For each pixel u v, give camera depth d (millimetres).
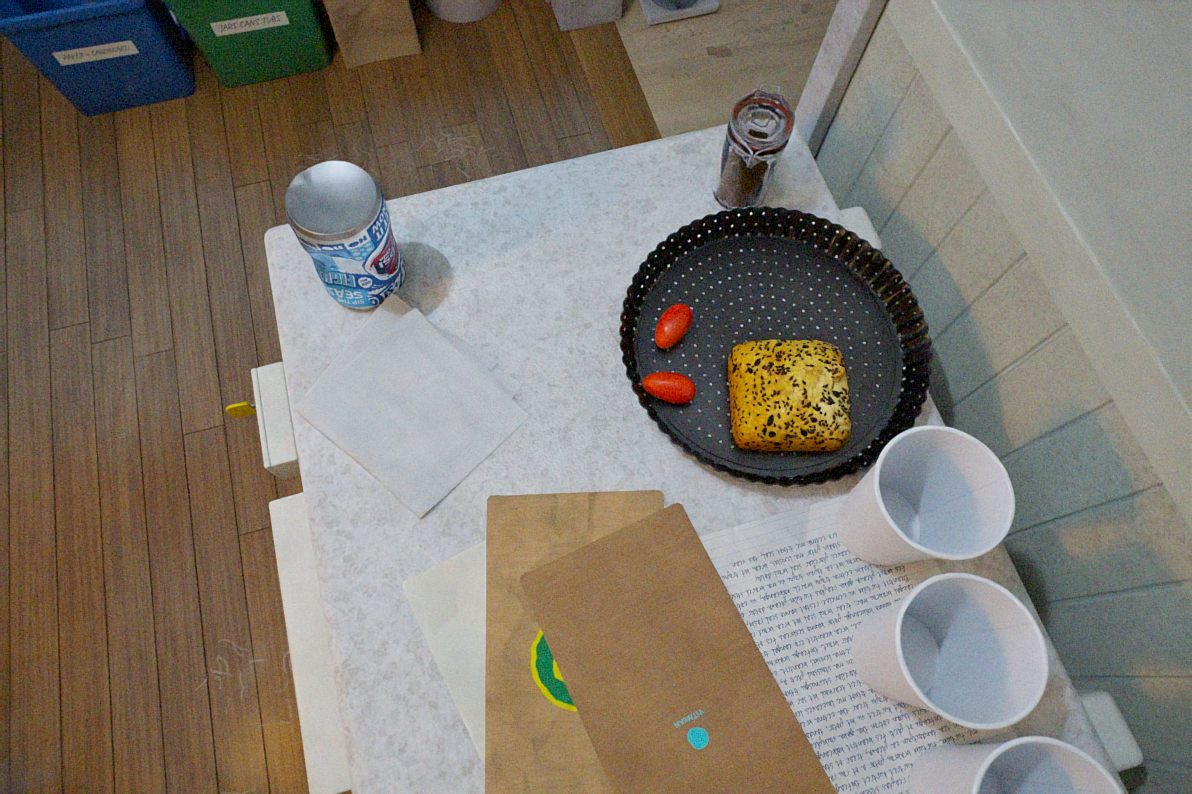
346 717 510
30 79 1787
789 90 1793
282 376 608
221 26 1620
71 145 1719
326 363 604
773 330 616
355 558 548
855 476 573
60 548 1386
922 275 681
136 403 1491
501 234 650
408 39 1788
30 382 1505
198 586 1366
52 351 1531
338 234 517
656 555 547
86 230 1636
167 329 1550
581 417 589
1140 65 430
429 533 555
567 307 624
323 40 1743
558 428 585
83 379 1509
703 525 559
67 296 1577
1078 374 531
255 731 1275
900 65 634
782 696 513
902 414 582
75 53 1586
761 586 541
